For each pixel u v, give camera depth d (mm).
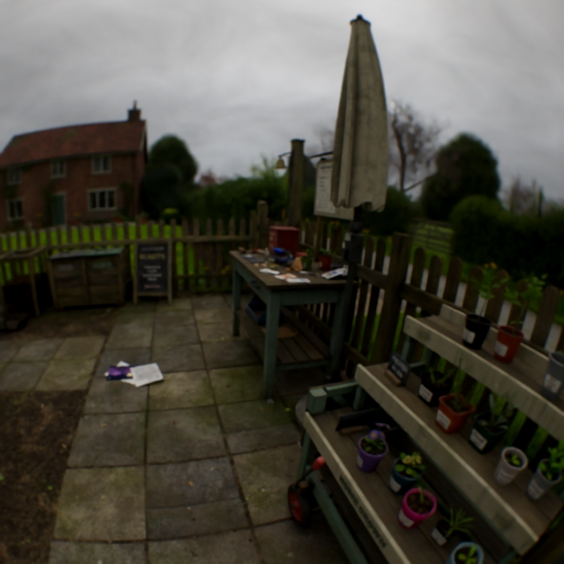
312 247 2520
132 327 2961
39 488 1087
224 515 1131
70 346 2486
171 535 1008
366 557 907
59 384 1928
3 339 2480
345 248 1424
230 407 1873
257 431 1671
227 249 6085
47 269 3378
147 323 3075
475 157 15545
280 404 1918
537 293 602
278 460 1459
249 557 940
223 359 2452
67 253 3280
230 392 2028
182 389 2030
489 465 573
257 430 1679
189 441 1562
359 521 845
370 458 776
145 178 18357
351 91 1109
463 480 569
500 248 6040
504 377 644
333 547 972
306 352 2047
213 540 1007
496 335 844
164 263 3559
